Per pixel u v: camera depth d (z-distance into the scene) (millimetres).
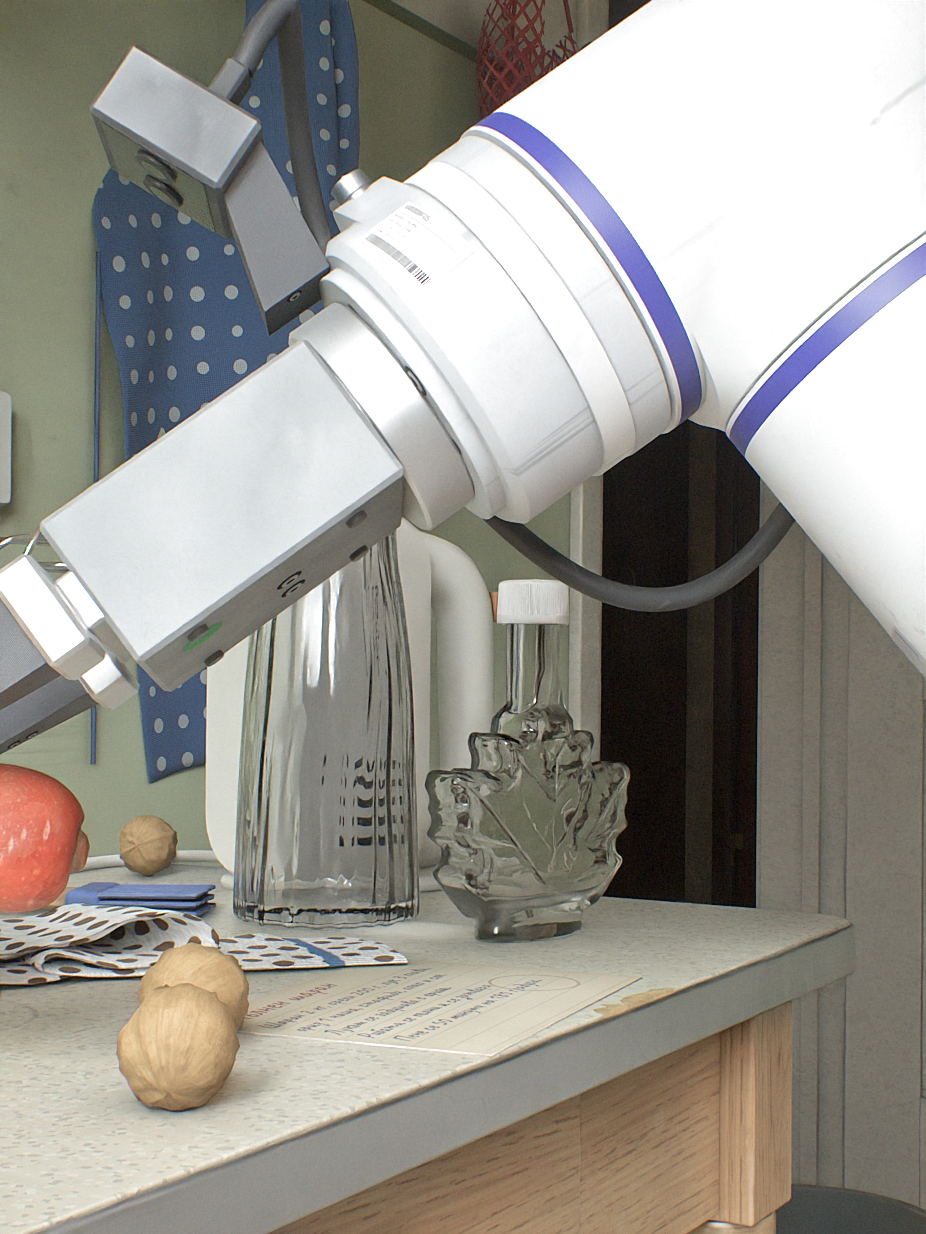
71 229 1416
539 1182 678
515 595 801
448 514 538
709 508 6324
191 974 565
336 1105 508
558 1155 691
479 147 521
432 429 514
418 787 943
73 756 1420
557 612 802
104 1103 508
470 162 518
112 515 501
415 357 505
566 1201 696
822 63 511
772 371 514
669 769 6211
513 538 613
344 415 508
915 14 514
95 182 1439
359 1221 575
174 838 1006
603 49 529
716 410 539
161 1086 489
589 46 540
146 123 530
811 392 509
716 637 6292
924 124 516
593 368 508
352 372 511
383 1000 657
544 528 2081
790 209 505
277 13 562
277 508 503
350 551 554
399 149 1816
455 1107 549
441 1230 618
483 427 506
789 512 550
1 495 1323
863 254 501
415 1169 604
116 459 1461
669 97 509
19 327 1369
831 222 503
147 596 498
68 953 691
